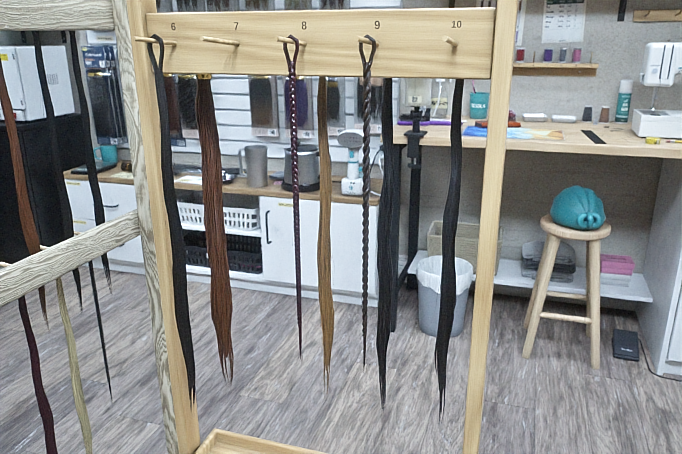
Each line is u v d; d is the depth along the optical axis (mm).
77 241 1094
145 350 2190
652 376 2008
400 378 2005
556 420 1785
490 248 733
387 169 817
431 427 1757
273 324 2378
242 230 2609
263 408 1850
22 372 2053
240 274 2667
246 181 2611
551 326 2349
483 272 746
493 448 1668
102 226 1161
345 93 2556
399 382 1982
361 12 701
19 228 2821
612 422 1775
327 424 1773
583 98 2284
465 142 1936
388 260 861
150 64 814
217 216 930
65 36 2931
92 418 1807
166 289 919
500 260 2552
